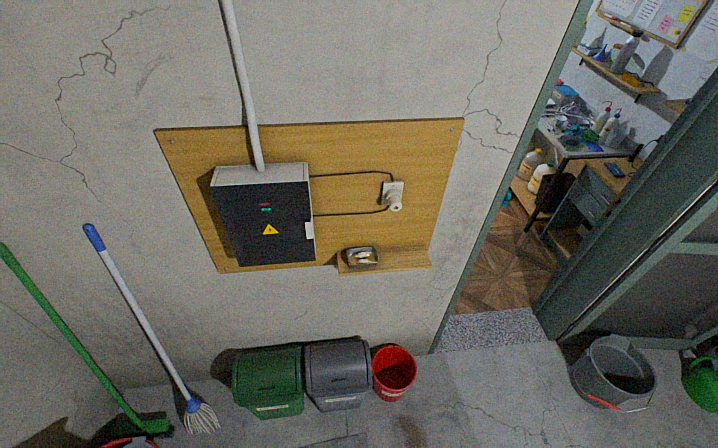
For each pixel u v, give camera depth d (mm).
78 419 1569
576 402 1956
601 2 2513
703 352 2189
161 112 812
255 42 728
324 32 731
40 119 788
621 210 1611
